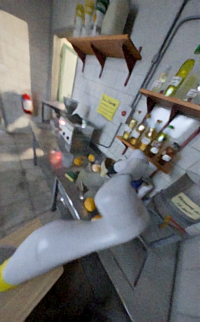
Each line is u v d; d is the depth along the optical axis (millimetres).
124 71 853
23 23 1472
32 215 1197
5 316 345
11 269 190
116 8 633
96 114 1201
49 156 919
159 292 463
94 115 1231
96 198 188
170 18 590
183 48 571
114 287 423
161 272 529
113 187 181
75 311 800
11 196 1272
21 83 1863
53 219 1247
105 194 174
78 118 1020
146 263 524
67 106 1043
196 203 420
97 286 824
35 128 1228
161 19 621
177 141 664
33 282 419
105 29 696
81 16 892
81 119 1044
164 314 414
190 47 551
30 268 183
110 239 176
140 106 803
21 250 201
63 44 1774
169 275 532
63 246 185
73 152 1091
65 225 218
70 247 184
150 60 700
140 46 720
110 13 652
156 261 561
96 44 808
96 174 970
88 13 811
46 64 1902
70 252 181
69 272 951
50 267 184
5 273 191
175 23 578
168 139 700
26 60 1719
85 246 184
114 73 927
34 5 1433
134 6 717
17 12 1389
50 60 1890
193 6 519
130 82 830
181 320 385
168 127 688
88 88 1229
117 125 1000
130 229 161
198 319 354
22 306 370
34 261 182
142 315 390
